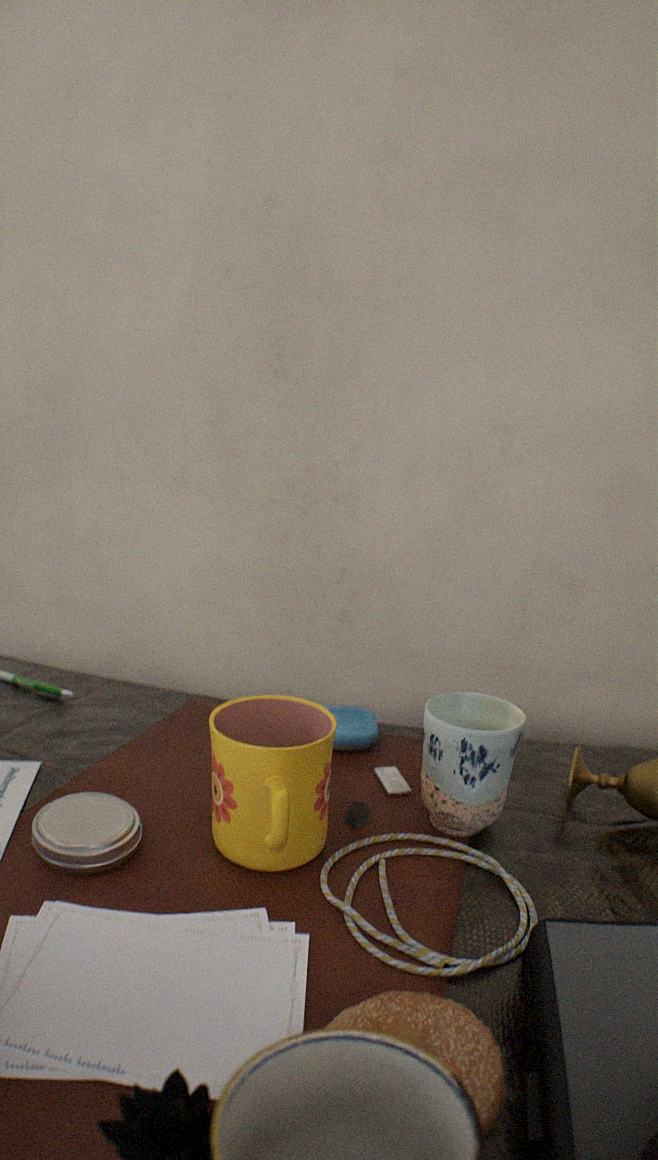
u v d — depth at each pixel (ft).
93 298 2.306
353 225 1.994
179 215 2.153
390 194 1.941
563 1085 0.576
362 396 2.087
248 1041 0.739
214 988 0.841
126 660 2.519
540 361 1.912
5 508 2.585
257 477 2.234
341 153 1.956
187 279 2.186
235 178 2.072
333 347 2.086
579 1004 0.719
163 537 2.377
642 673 1.976
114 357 2.318
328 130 1.951
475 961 0.925
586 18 1.611
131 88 2.114
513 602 2.061
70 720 1.843
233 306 2.156
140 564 2.425
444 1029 0.714
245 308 2.146
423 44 1.795
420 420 2.049
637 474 1.885
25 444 2.502
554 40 1.667
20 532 2.579
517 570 2.041
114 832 1.161
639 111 1.648
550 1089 0.579
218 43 1.985
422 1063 0.491
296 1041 0.504
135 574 2.439
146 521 2.387
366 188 1.958
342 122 1.932
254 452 2.223
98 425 2.383
